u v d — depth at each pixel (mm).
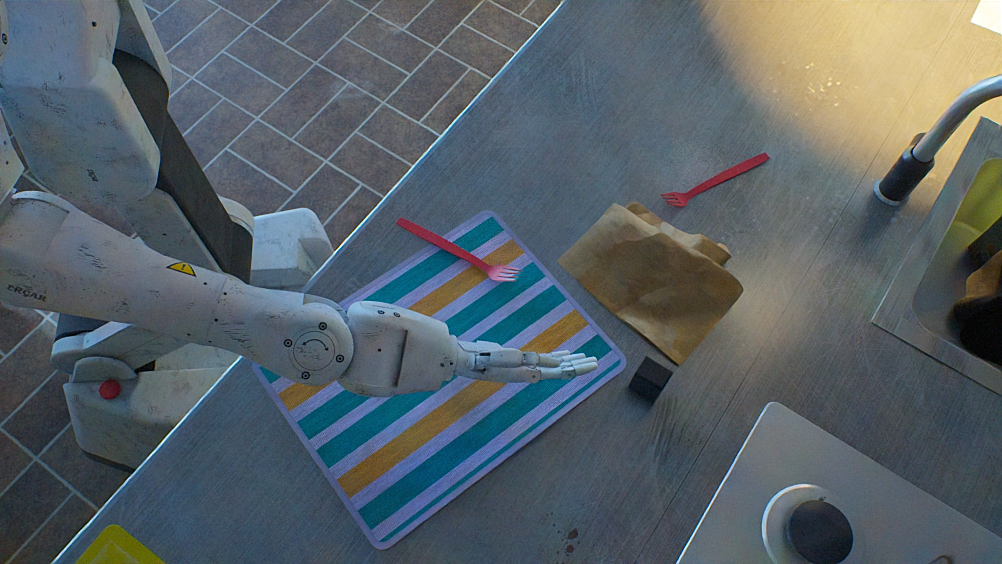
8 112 938
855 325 1102
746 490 991
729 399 1050
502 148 1226
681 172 1211
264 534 964
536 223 1167
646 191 1195
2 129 725
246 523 970
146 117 1063
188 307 835
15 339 2062
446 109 2420
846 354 1082
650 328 1091
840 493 992
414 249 1144
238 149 2341
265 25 2560
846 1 1377
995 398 1057
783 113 1265
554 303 1104
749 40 1333
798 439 1022
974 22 1359
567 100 1270
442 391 1044
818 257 1149
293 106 2416
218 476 994
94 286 804
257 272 1746
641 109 1264
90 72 907
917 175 1124
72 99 925
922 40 1340
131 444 1693
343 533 966
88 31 895
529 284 1116
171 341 1534
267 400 1040
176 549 955
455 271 1124
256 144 2350
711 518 975
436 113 2413
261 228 1784
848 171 1217
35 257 777
